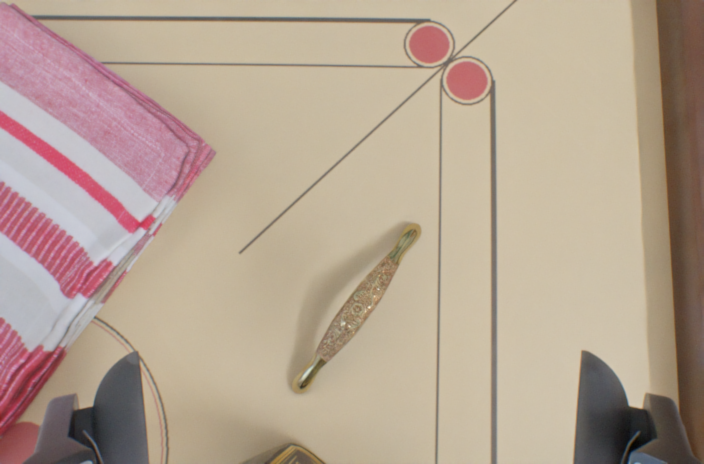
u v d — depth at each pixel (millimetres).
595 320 243
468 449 237
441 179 257
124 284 257
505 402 239
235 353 249
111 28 278
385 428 240
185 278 256
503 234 251
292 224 257
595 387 113
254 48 272
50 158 259
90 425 116
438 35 268
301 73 269
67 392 250
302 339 248
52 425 104
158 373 249
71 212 254
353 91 266
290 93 267
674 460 90
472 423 239
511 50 265
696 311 225
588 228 249
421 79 265
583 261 247
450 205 254
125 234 243
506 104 261
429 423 240
